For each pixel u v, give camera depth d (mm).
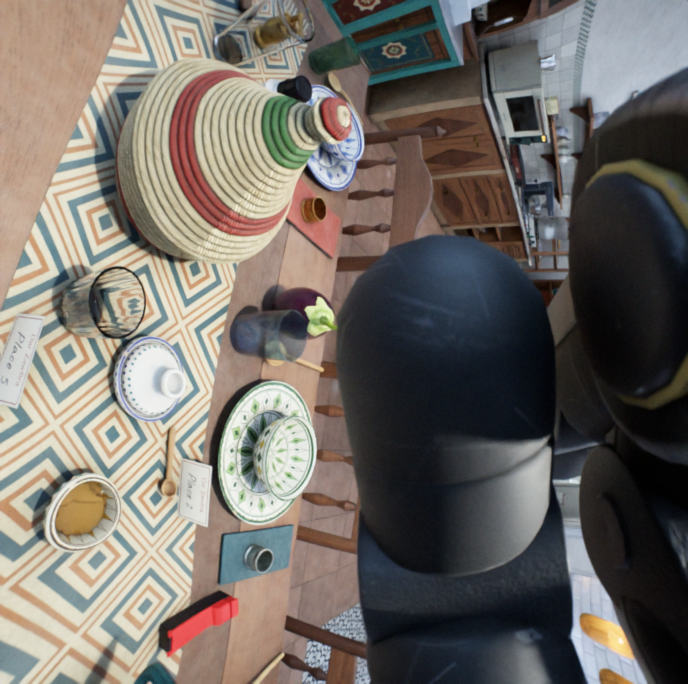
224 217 395
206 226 390
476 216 3693
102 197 385
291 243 714
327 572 2190
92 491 358
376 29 1959
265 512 619
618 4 2006
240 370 607
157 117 326
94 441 382
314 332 599
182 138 335
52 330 341
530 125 2393
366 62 2245
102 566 374
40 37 327
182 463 495
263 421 640
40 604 327
